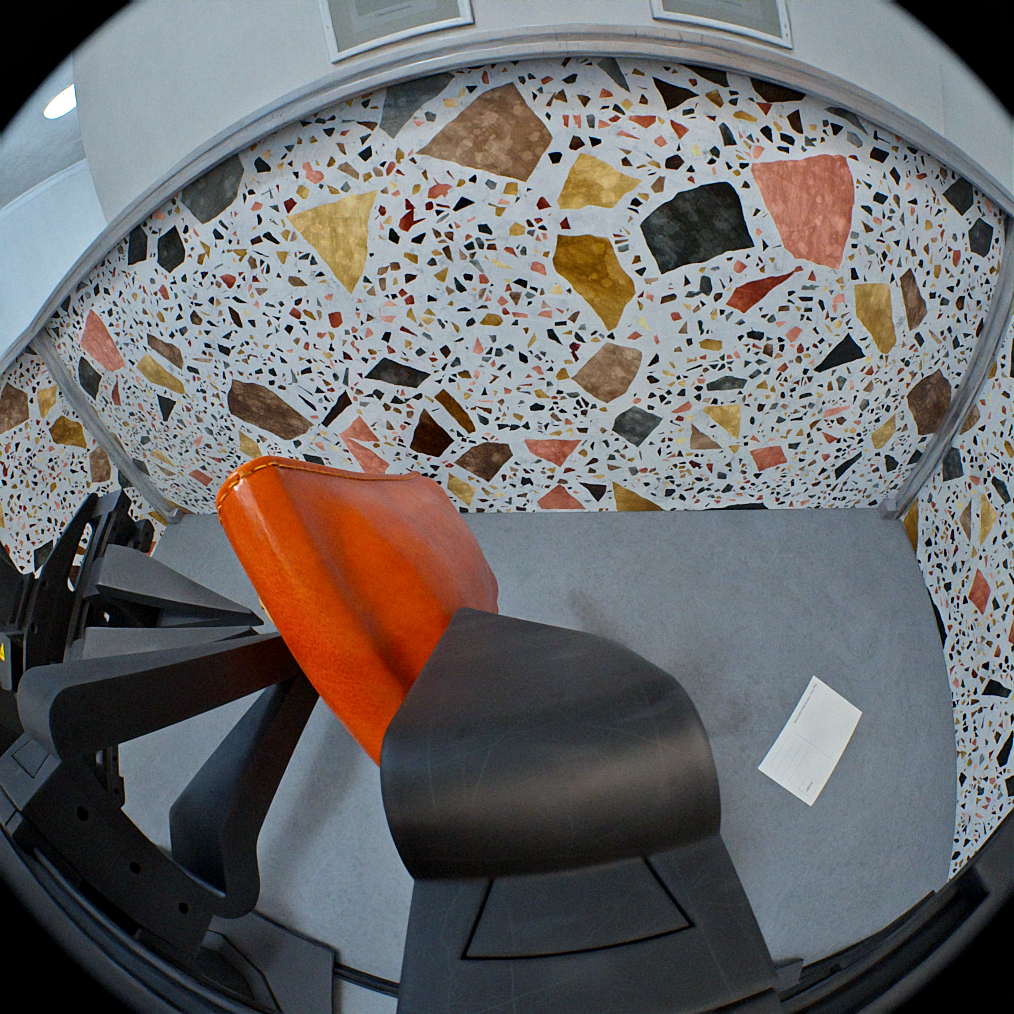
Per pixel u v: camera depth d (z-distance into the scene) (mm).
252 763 56
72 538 113
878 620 437
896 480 493
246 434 560
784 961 169
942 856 152
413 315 401
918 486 454
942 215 165
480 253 342
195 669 51
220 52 285
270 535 64
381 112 224
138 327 384
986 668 250
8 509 311
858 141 159
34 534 379
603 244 323
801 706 399
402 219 314
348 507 88
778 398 427
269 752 62
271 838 364
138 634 97
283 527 66
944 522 400
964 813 170
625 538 601
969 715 257
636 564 572
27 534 360
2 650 67
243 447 585
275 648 74
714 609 510
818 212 241
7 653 68
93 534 131
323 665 65
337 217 308
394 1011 191
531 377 456
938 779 247
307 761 442
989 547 286
